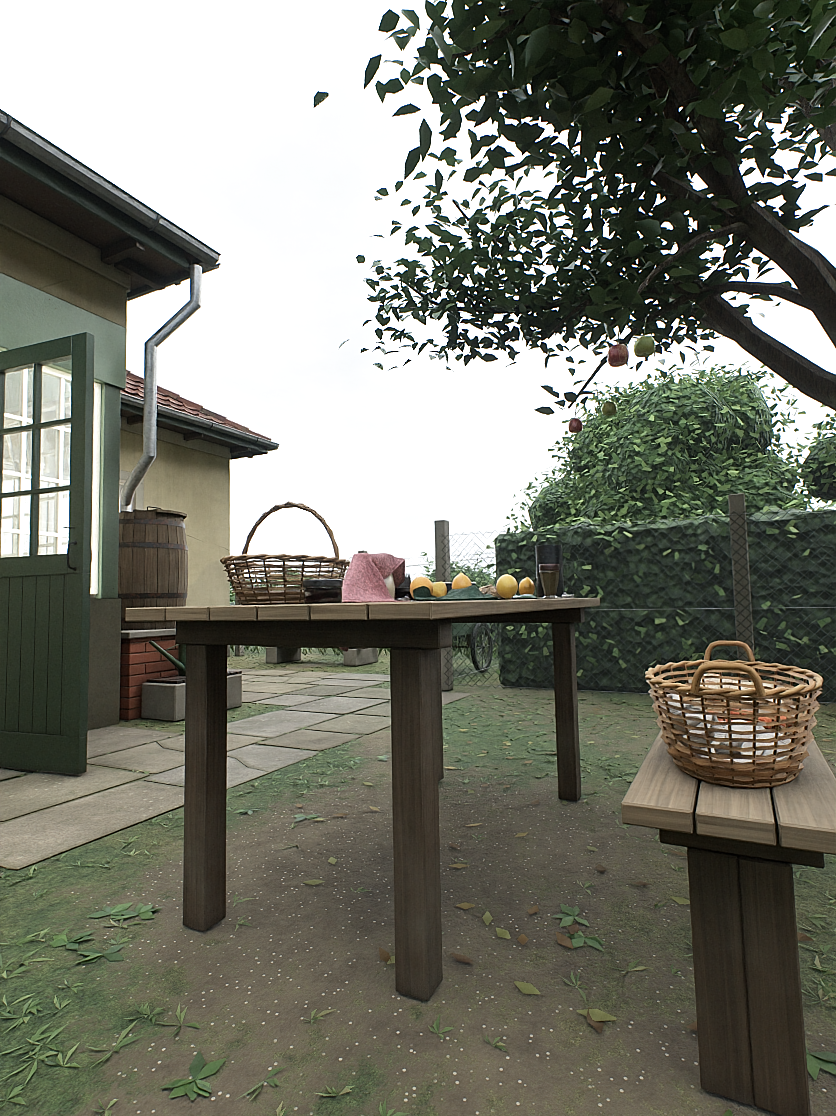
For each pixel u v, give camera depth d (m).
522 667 5.062
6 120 2.972
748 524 4.363
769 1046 0.885
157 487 7.775
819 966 1.225
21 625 2.879
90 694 3.748
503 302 3.038
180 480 8.106
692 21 2.056
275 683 5.667
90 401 2.824
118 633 3.937
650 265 2.699
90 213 3.579
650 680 1.059
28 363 2.953
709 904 0.928
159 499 7.792
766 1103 0.883
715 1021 0.917
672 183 2.486
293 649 7.859
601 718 3.723
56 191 3.320
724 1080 0.908
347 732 3.472
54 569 2.808
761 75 1.979
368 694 4.864
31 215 3.543
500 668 4.766
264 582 1.348
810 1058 0.983
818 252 2.363
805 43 2.356
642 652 4.640
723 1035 0.911
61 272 3.715
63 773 2.751
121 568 4.250
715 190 2.214
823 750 2.864
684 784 0.972
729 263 2.639
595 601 2.311
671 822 0.862
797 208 2.301
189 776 1.434
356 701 4.538
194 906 1.404
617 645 4.376
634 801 0.895
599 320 1.998
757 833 0.814
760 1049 0.889
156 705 3.981
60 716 2.754
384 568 2.011
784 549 4.254
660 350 3.728
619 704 4.193
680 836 0.956
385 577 2.021
